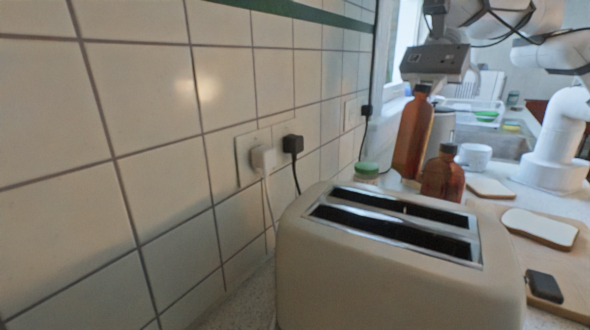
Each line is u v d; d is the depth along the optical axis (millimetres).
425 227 293
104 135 253
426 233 288
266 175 434
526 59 651
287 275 323
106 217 268
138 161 284
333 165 722
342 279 276
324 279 288
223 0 333
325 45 569
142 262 309
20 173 210
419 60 593
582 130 716
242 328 388
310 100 559
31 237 223
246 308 420
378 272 254
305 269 300
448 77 567
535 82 2890
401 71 622
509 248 261
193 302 387
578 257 492
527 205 695
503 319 218
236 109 389
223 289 438
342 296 282
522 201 714
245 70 389
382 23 806
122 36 250
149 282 321
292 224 306
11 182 207
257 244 495
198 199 361
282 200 539
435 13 539
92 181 252
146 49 270
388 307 257
